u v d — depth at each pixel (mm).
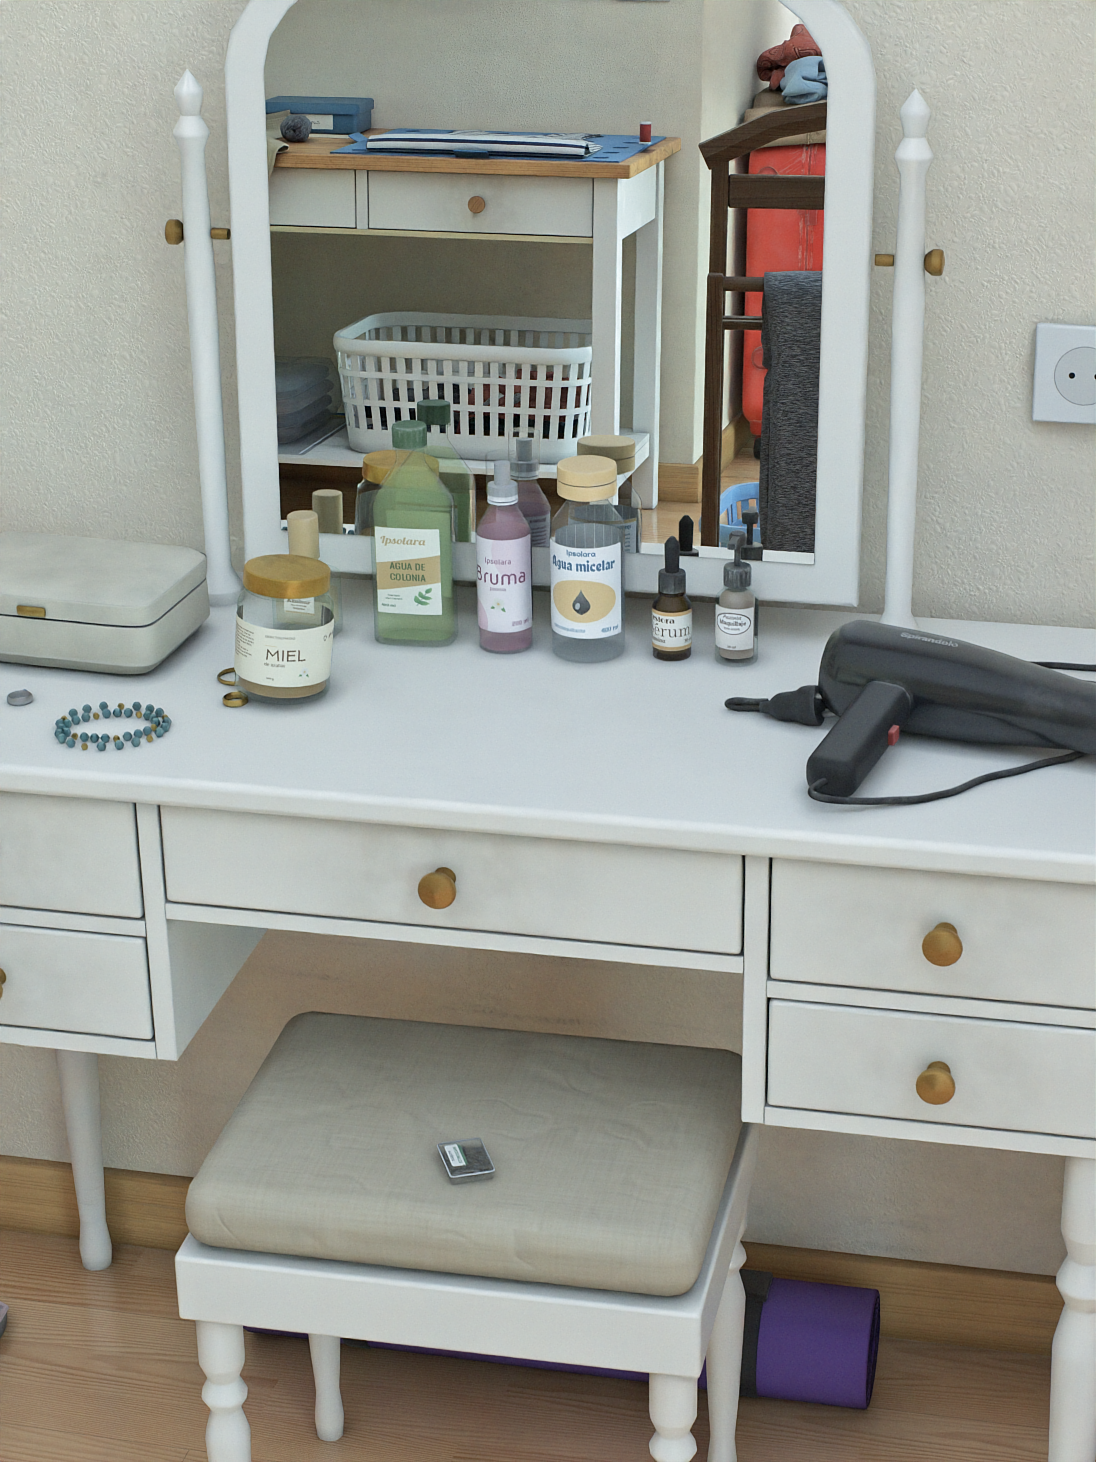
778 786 2117
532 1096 2309
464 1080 2335
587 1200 2166
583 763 2162
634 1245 2125
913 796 2083
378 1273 2185
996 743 2165
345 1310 2195
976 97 2270
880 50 2272
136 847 2199
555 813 2084
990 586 2432
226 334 2500
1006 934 2055
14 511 2619
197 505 2574
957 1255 2708
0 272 2526
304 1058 2372
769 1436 2610
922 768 2143
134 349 2526
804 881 2075
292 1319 2209
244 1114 2293
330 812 2125
